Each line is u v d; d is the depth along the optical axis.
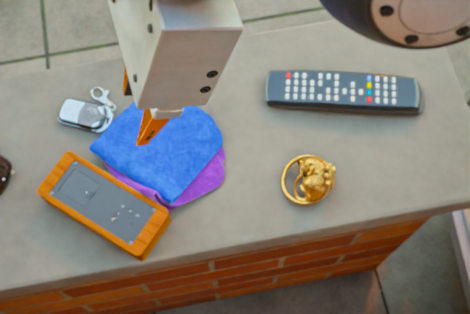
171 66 0.397
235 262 0.917
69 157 0.698
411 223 0.897
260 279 1.096
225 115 0.749
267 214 0.702
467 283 1.102
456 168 0.718
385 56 0.776
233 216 0.702
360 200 0.706
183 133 0.721
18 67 1.431
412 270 1.240
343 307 1.215
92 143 0.712
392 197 0.707
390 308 1.213
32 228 0.701
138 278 0.891
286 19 1.466
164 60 0.389
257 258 0.920
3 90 0.768
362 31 0.275
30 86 0.769
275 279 1.126
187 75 0.411
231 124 0.745
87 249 0.691
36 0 1.500
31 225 0.703
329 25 0.794
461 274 1.126
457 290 1.224
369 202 0.705
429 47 0.276
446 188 0.710
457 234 1.126
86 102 0.747
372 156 0.726
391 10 0.251
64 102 0.748
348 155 0.727
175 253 0.688
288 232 0.695
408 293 1.223
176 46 0.379
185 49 0.385
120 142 0.716
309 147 0.732
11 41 1.458
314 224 0.697
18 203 0.713
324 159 0.726
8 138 0.743
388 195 0.708
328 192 0.700
